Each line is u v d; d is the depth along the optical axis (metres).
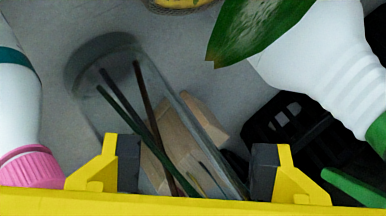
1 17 0.365
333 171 0.454
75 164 0.588
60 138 0.550
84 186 0.243
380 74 0.434
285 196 0.264
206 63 0.582
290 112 0.670
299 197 0.247
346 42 0.444
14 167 0.307
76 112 0.537
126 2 0.477
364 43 0.448
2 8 0.422
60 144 0.556
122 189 0.271
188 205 0.228
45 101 0.508
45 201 0.223
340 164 0.738
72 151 0.572
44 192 0.228
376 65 0.438
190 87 0.596
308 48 0.454
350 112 0.440
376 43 0.656
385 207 0.425
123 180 0.268
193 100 0.586
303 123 0.757
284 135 0.663
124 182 0.269
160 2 0.445
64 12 0.453
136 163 0.264
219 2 0.477
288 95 0.692
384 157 0.429
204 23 0.541
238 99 0.653
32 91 0.338
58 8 0.447
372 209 0.234
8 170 0.307
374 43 0.657
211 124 0.575
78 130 0.555
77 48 0.485
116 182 0.267
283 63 0.464
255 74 0.637
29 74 0.340
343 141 0.741
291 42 0.459
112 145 0.267
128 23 0.494
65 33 0.467
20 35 0.447
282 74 0.468
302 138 0.635
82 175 0.248
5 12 0.426
